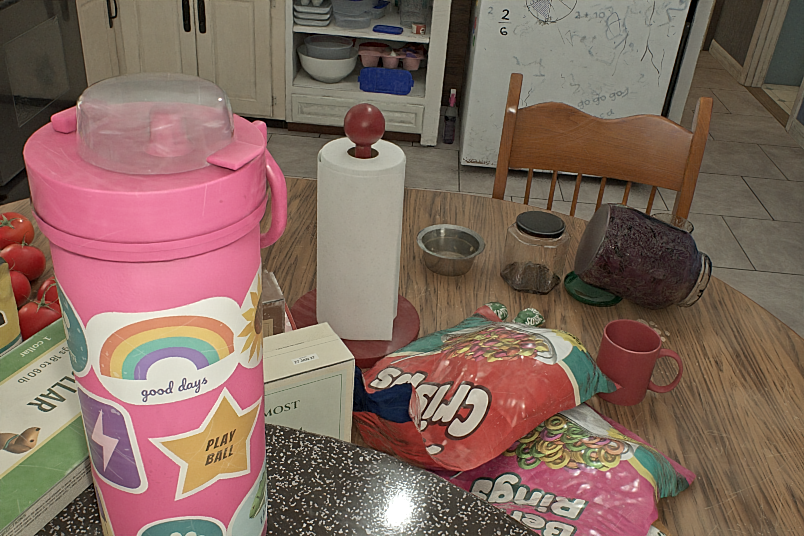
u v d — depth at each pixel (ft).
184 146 1.183
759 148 13.572
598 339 4.126
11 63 8.646
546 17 10.496
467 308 4.287
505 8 10.469
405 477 1.876
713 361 4.032
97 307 1.186
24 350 2.042
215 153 1.142
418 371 3.471
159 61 12.074
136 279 1.150
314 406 2.360
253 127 1.289
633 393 3.641
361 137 3.408
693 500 3.208
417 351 3.591
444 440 3.176
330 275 3.708
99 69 11.426
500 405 3.084
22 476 1.685
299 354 2.330
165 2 11.596
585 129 5.404
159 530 1.435
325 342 2.389
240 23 11.687
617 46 10.636
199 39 11.851
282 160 11.743
